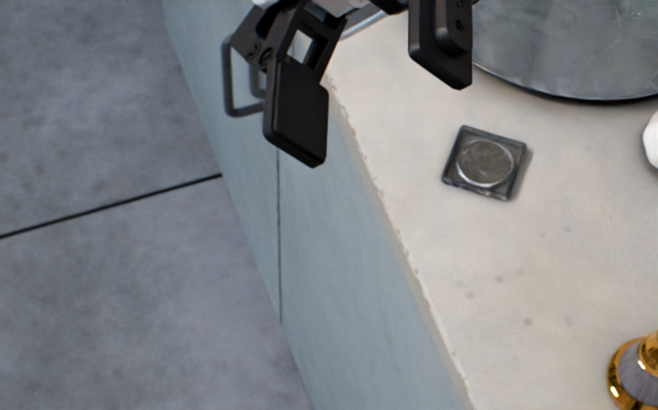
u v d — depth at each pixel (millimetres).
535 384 1090
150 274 2075
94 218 2112
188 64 2081
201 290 2070
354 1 708
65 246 2083
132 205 2130
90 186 2139
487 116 1211
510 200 1171
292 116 681
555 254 1150
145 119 2210
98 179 2146
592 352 1109
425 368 1308
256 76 1457
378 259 1358
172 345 2021
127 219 2117
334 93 1210
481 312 1116
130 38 2285
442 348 1113
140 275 2072
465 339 1103
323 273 1601
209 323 2045
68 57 2254
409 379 1373
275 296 1922
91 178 2146
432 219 1154
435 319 1111
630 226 1170
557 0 1279
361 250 1410
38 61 2244
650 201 1185
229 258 2102
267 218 1823
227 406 1983
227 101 1627
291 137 675
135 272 2074
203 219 2130
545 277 1138
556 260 1147
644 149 1210
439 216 1157
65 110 2203
